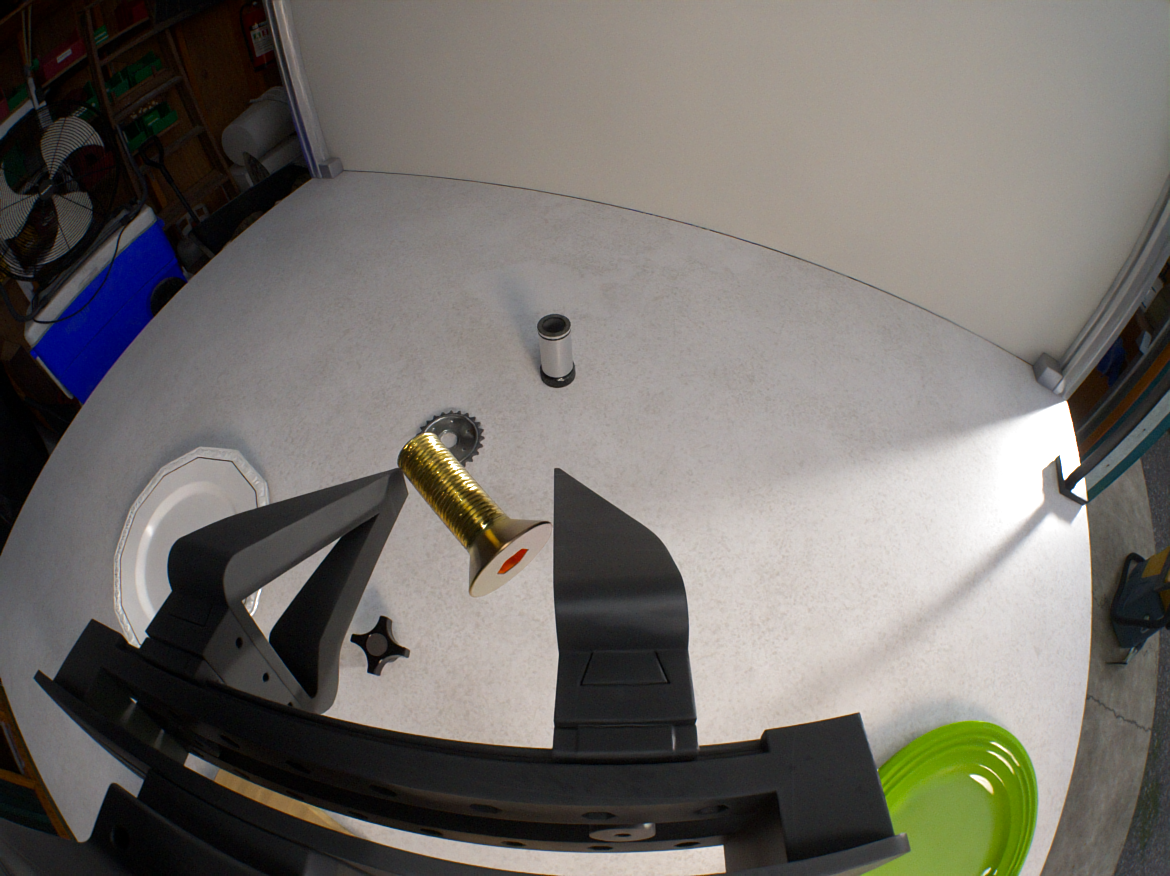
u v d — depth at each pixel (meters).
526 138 0.677
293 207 0.797
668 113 0.559
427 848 0.262
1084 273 0.387
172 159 1.589
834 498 0.433
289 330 0.580
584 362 0.531
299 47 0.623
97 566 0.370
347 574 0.114
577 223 0.691
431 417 0.492
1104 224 0.319
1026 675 0.303
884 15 0.322
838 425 0.481
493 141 0.703
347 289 0.622
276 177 1.655
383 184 0.810
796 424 0.482
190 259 1.739
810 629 0.363
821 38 0.386
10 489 0.786
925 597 0.368
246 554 0.076
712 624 0.372
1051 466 0.439
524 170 0.730
